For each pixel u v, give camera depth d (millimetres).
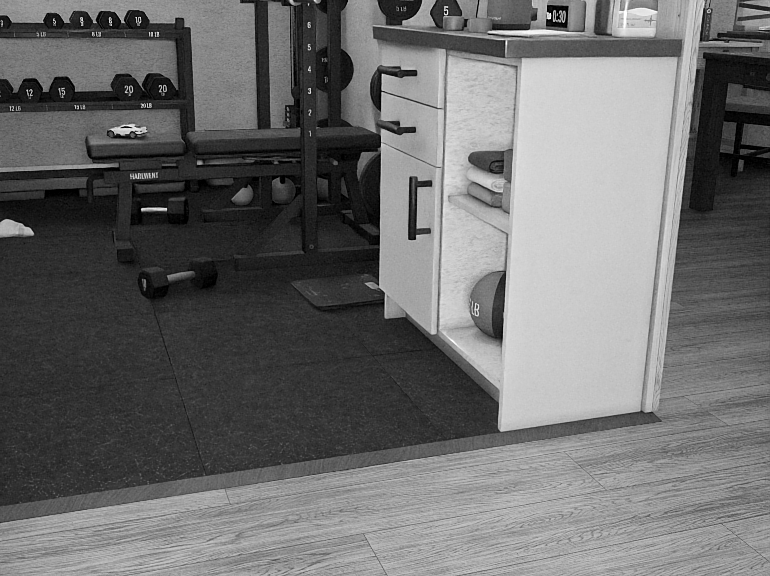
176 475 1968
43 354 2612
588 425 2236
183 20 4772
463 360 2536
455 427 2207
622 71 2016
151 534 1766
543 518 1841
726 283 3396
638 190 2119
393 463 2049
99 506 1857
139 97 4559
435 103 2347
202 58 4939
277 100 5135
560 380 2201
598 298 2169
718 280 3431
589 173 2063
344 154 3842
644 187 2122
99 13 4587
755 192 5029
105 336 2756
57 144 4825
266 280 3320
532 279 2095
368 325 2882
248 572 1655
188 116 4670
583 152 2043
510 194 2165
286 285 3266
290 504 1878
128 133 3541
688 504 1901
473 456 2086
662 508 1884
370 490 1936
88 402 2311
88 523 1800
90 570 1653
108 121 4875
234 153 3588
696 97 5930
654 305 2223
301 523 1811
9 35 4276
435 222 2425
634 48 1996
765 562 1708
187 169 3635
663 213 2158
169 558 1692
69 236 3874
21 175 4604
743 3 5812
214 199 4614
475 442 2142
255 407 2298
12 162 4779
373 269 3474
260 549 1724
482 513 1856
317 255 3504
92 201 3580
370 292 3125
